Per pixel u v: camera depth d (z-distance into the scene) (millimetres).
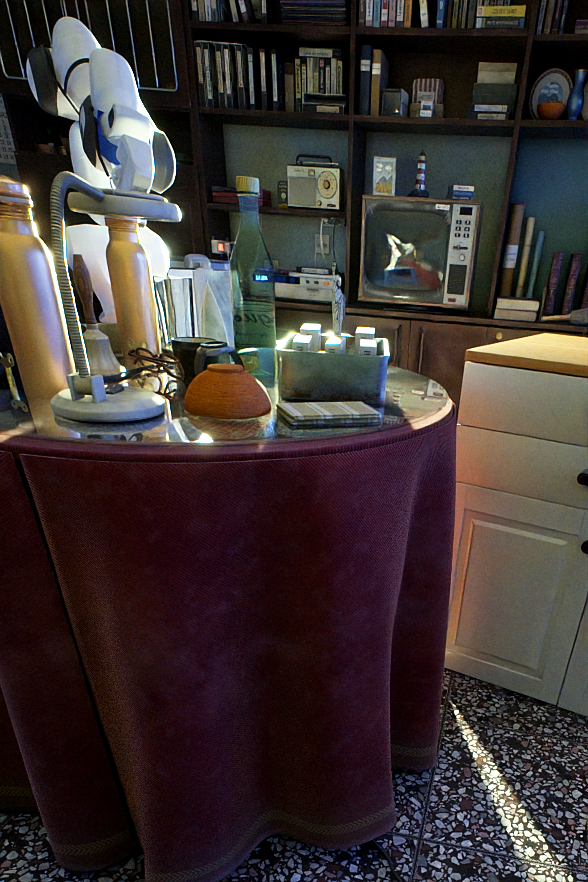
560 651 1521
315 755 1000
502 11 2497
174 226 3098
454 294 2902
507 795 1327
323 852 1174
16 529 755
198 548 753
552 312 3207
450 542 1069
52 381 837
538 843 1222
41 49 1407
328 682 919
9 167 3380
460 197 2754
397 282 2931
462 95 2822
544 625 1511
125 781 1013
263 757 1053
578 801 1325
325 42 2734
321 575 830
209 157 2997
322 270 2980
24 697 887
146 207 741
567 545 1391
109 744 979
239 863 1105
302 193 2972
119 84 1178
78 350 717
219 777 948
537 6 2460
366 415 829
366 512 827
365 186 3085
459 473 1428
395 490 862
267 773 1079
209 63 2772
